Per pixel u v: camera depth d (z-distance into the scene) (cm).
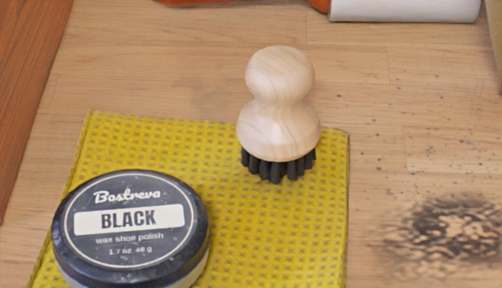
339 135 56.9
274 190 53.7
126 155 55.9
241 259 50.1
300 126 51.2
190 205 48.0
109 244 46.1
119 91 62.0
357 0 64.2
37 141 58.5
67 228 46.8
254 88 49.5
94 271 45.0
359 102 61.0
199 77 62.9
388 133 58.8
